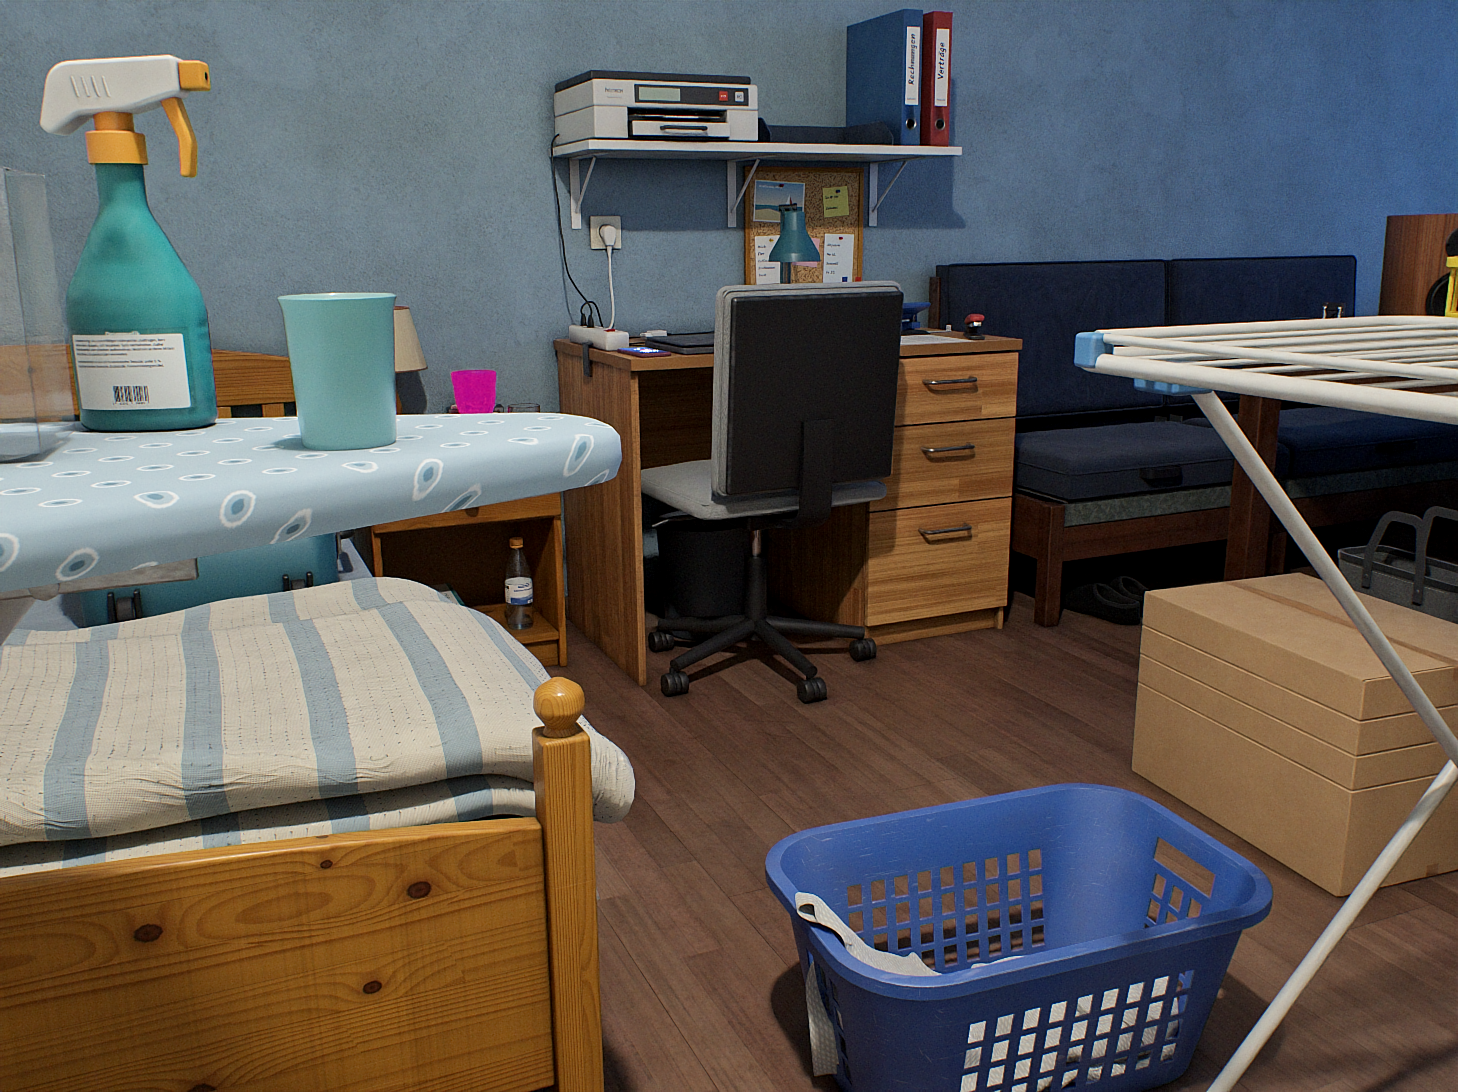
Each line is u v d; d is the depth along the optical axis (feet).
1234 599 7.343
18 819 3.482
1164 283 12.409
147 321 2.531
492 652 4.749
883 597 9.977
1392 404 2.526
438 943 3.700
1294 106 13.040
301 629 4.938
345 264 9.630
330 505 2.135
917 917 5.456
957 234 11.751
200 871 3.371
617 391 9.067
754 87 9.515
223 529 2.009
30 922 3.224
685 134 9.304
